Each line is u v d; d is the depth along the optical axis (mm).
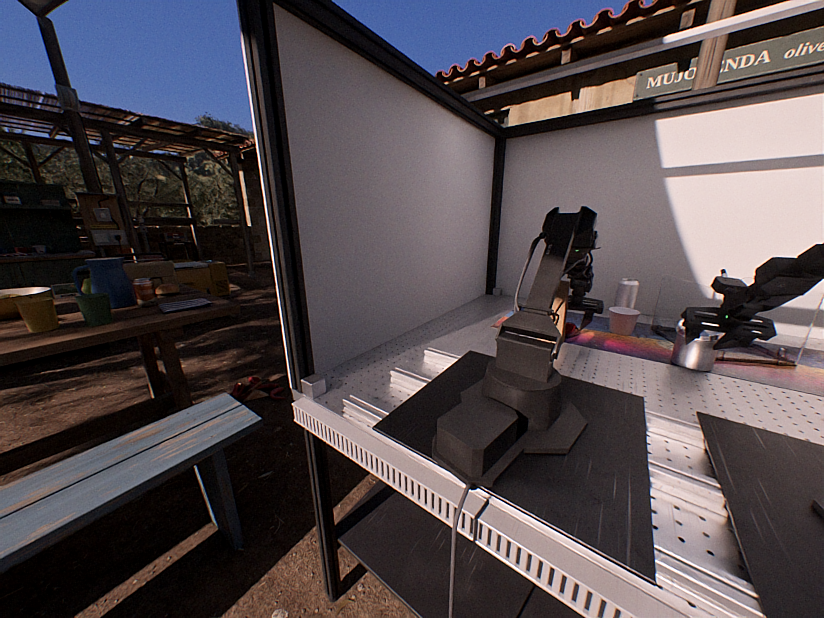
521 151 1334
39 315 916
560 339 471
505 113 3778
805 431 527
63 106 2459
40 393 1932
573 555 335
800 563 291
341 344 777
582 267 775
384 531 833
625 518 337
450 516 407
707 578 285
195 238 7343
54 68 2417
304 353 650
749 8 2417
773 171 921
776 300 534
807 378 703
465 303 1373
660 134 1053
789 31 2328
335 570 839
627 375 722
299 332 621
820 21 2236
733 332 623
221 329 3096
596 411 528
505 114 3780
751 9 2412
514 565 359
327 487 755
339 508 1142
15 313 1053
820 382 685
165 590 888
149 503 1167
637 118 1079
